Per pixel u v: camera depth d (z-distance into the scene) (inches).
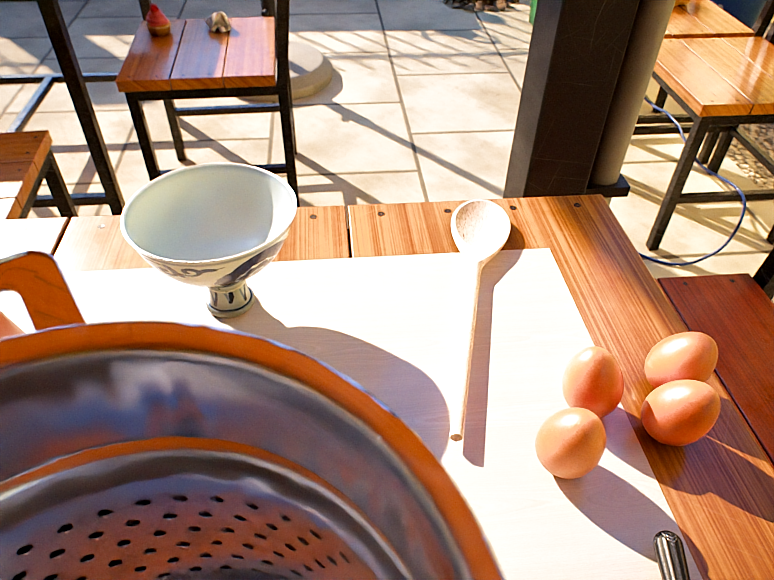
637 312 21.47
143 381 8.14
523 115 40.03
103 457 9.23
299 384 7.39
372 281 22.33
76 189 75.83
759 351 34.53
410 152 83.87
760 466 17.08
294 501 9.25
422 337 20.35
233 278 17.88
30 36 111.00
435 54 108.63
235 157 82.04
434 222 25.09
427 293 21.92
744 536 15.59
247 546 11.21
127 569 11.14
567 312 21.35
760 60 64.82
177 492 9.84
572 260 23.48
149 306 21.16
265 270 22.66
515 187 42.61
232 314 20.64
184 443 9.38
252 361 7.59
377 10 124.43
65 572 10.25
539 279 22.59
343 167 80.74
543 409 18.31
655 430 16.86
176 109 76.59
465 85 99.63
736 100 57.71
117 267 22.68
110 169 61.18
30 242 23.63
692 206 75.75
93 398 8.24
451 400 18.49
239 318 20.83
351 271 22.71
